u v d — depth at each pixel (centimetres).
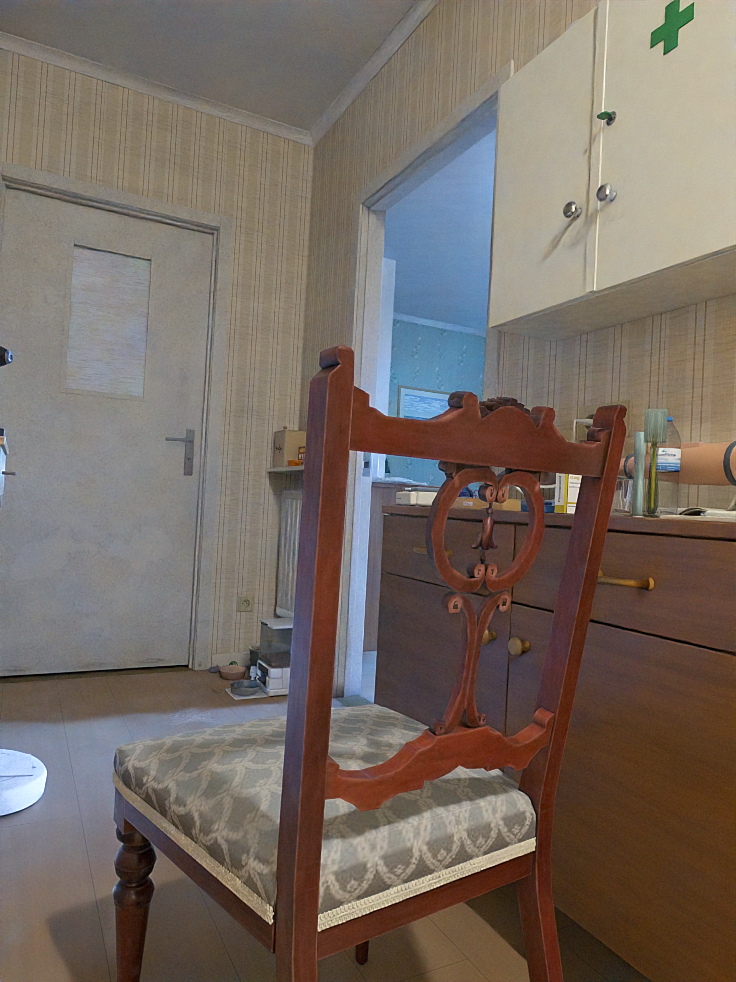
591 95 136.7
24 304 280.5
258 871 66.7
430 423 63.0
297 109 309.7
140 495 302.4
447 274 517.1
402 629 158.9
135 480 301.3
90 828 158.7
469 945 123.3
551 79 147.8
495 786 81.6
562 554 113.8
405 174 251.6
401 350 634.6
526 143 154.2
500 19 201.5
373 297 282.2
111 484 296.7
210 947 119.0
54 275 285.7
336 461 58.6
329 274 306.9
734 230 107.0
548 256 145.5
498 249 161.3
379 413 60.3
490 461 67.5
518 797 81.7
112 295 298.1
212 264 313.6
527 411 69.5
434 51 234.8
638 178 124.8
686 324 138.4
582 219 137.0
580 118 139.2
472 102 210.1
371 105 277.6
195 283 313.2
